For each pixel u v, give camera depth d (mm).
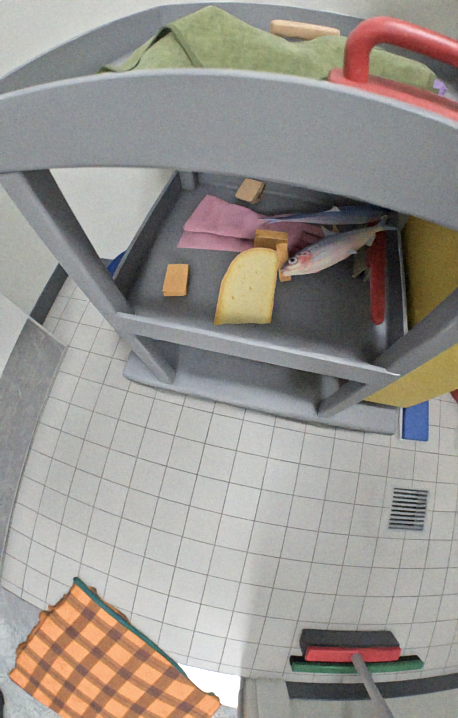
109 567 699
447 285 331
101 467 820
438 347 291
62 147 148
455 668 552
